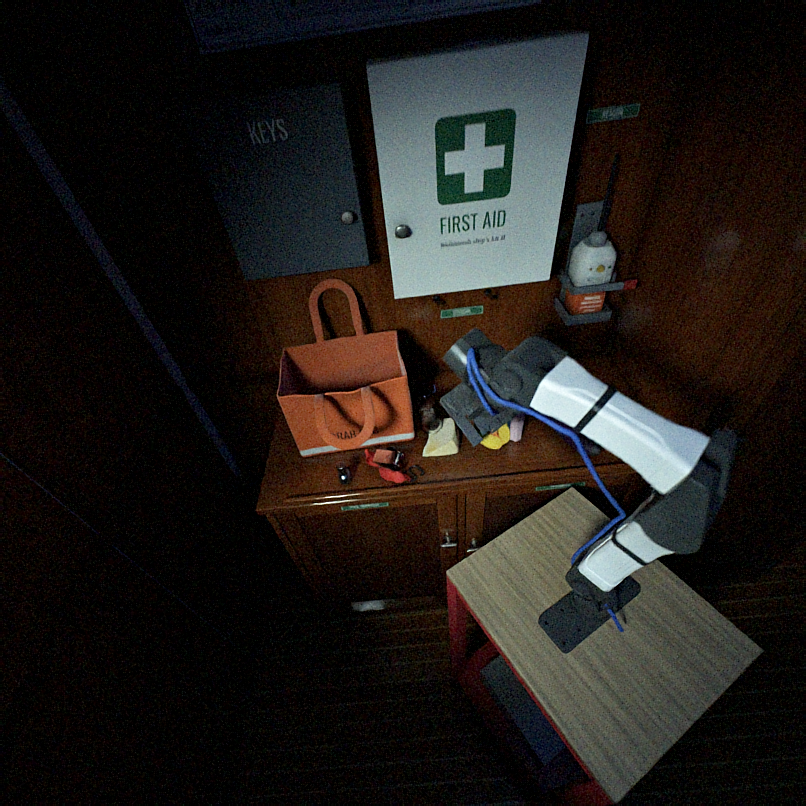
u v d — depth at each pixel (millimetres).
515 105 708
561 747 1108
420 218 831
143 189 911
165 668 1075
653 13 738
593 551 646
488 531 1156
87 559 868
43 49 746
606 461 974
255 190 840
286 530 1091
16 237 787
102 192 912
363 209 947
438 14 723
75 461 865
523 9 727
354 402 986
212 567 1361
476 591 812
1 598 687
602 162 902
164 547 1125
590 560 642
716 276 794
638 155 896
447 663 1498
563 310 1068
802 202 612
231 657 1419
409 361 1258
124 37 740
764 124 659
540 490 1017
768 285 684
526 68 674
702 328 847
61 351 861
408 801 1247
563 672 700
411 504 1033
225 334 1180
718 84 740
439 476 997
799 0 585
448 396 709
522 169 778
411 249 875
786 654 1406
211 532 1379
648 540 519
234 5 704
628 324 1124
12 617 701
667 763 1245
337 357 1112
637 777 598
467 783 1262
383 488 966
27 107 802
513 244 877
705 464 460
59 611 790
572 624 742
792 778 1193
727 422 871
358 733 1380
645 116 846
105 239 982
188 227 971
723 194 756
